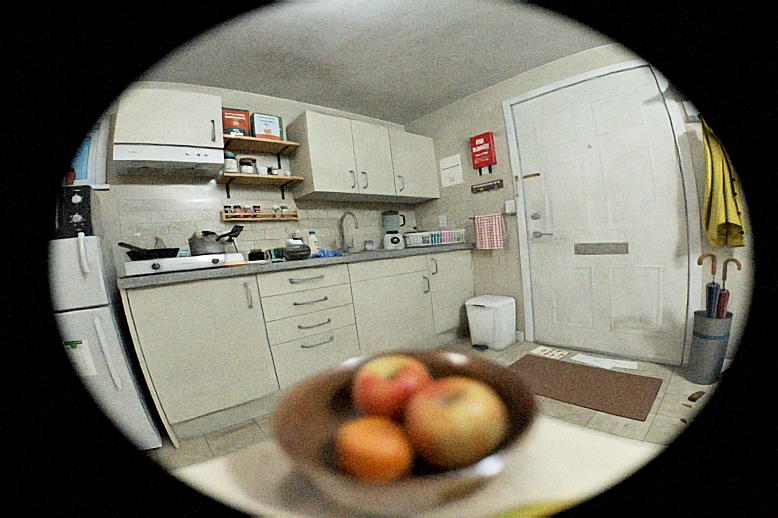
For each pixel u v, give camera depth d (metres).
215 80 1.579
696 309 1.347
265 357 1.341
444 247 2.086
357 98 2.065
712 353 1.151
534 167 1.892
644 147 1.418
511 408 0.256
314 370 1.498
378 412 0.249
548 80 1.699
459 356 0.322
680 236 1.377
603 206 1.635
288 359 1.412
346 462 0.198
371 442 0.202
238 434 1.202
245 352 1.284
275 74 1.624
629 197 1.524
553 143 1.771
